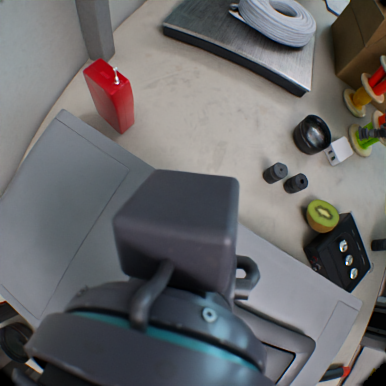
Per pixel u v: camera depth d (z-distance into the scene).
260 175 0.366
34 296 0.153
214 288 0.059
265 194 0.360
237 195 0.070
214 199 0.066
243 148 0.372
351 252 0.324
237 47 0.368
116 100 0.255
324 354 0.172
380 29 0.419
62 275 0.163
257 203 0.354
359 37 0.359
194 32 0.364
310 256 0.339
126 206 0.061
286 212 0.358
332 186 0.383
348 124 0.428
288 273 0.189
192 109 0.375
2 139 0.267
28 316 0.147
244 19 0.384
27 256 0.161
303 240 0.352
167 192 0.069
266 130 0.387
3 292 0.147
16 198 0.170
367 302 0.342
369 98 0.387
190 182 0.076
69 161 0.185
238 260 0.097
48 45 0.266
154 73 0.383
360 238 0.326
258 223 0.348
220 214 0.059
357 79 0.430
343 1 0.638
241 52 0.367
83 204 0.179
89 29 0.291
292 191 0.350
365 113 0.439
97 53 0.348
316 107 0.421
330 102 0.433
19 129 0.300
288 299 0.183
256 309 0.178
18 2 0.157
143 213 0.058
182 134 0.363
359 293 0.344
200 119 0.373
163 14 0.426
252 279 0.086
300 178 0.333
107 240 0.175
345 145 0.380
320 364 0.169
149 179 0.077
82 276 0.166
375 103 0.456
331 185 0.383
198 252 0.055
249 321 0.161
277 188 0.365
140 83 0.374
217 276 0.057
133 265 0.061
